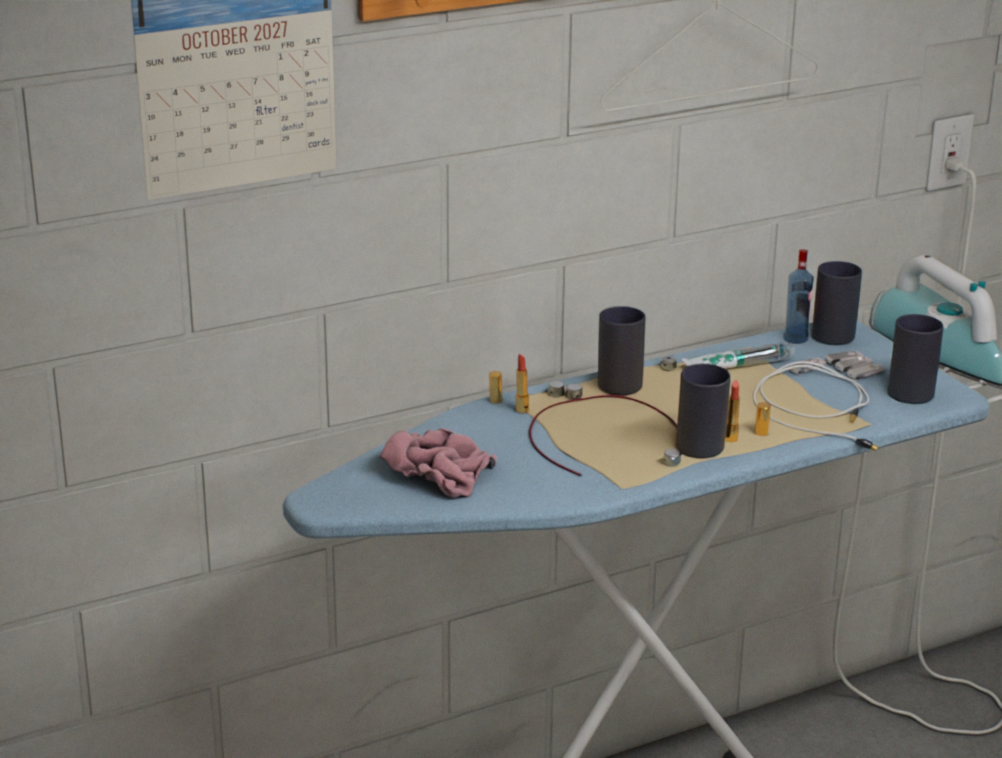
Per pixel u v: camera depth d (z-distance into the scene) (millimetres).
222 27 2486
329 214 2678
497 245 2837
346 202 2683
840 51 2996
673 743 3450
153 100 2482
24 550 2668
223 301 2655
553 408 2758
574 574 3189
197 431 2723
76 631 2768
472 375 2915
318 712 3047
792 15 2925
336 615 2983
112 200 2513
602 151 2858
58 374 2581
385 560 2984
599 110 2824
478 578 3091
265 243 2649
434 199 2751
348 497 2519
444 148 2724
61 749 2839
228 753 2994
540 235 2867
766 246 3090
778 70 2952
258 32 2513
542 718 3294
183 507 2765
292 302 2709
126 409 2653
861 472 3259
